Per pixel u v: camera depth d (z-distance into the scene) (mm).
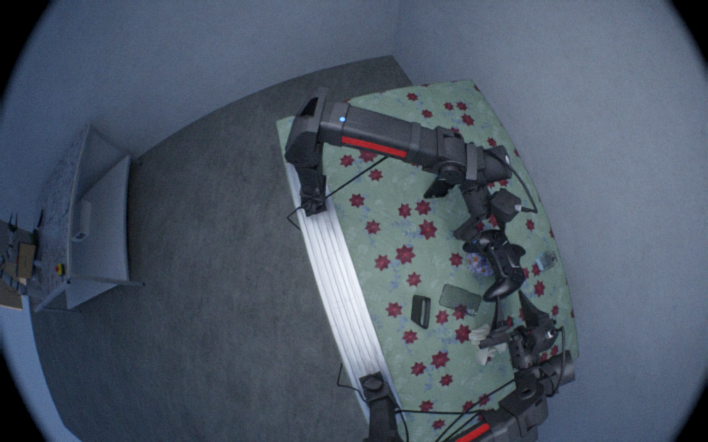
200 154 1704
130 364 1227
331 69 1913
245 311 1421
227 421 1198
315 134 304
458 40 1073
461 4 867
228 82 1610
